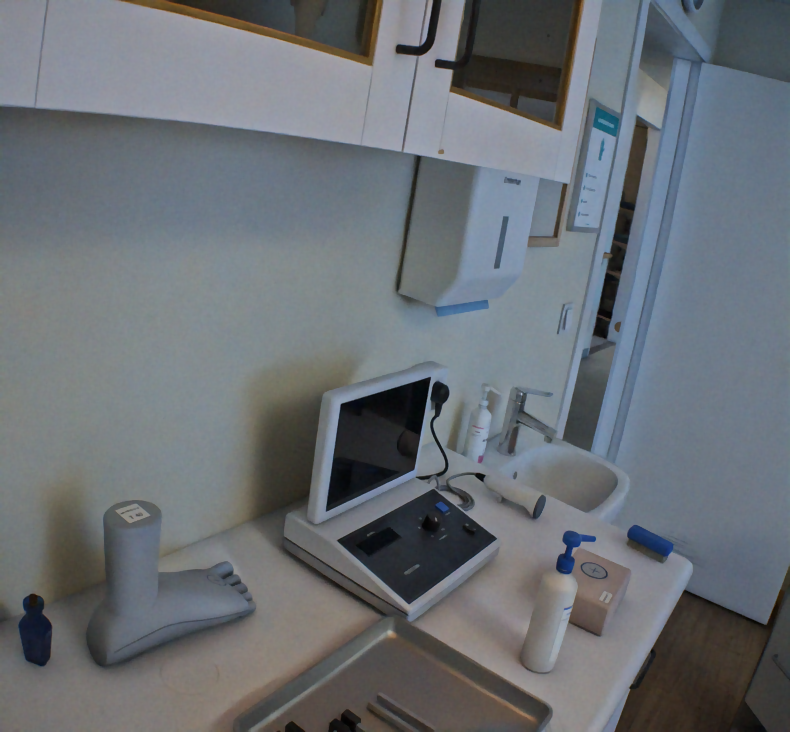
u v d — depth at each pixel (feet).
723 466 9.435
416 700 2.735
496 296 4.731
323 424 3.270
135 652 2.543
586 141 6.055
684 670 8.165
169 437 3.122
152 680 2.514
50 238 2.364
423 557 3.463
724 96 8.750
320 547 3.360
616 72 6.360
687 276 9.393
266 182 3.187
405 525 3.637
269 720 2.467
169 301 2.916
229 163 2.973
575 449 6.248
